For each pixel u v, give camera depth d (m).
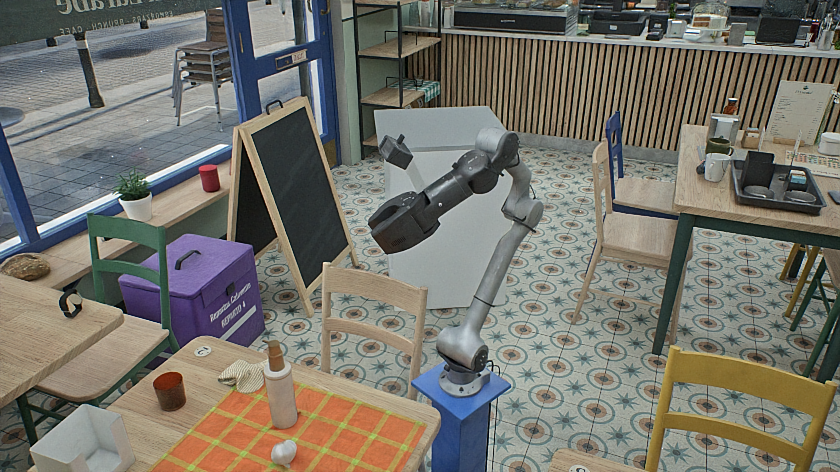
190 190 3.091
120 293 2.838
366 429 1.268
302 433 1.259
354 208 4.014
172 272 2.425
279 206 2.732
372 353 2.662
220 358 1.480
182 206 2.917
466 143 2.593
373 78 4.777
